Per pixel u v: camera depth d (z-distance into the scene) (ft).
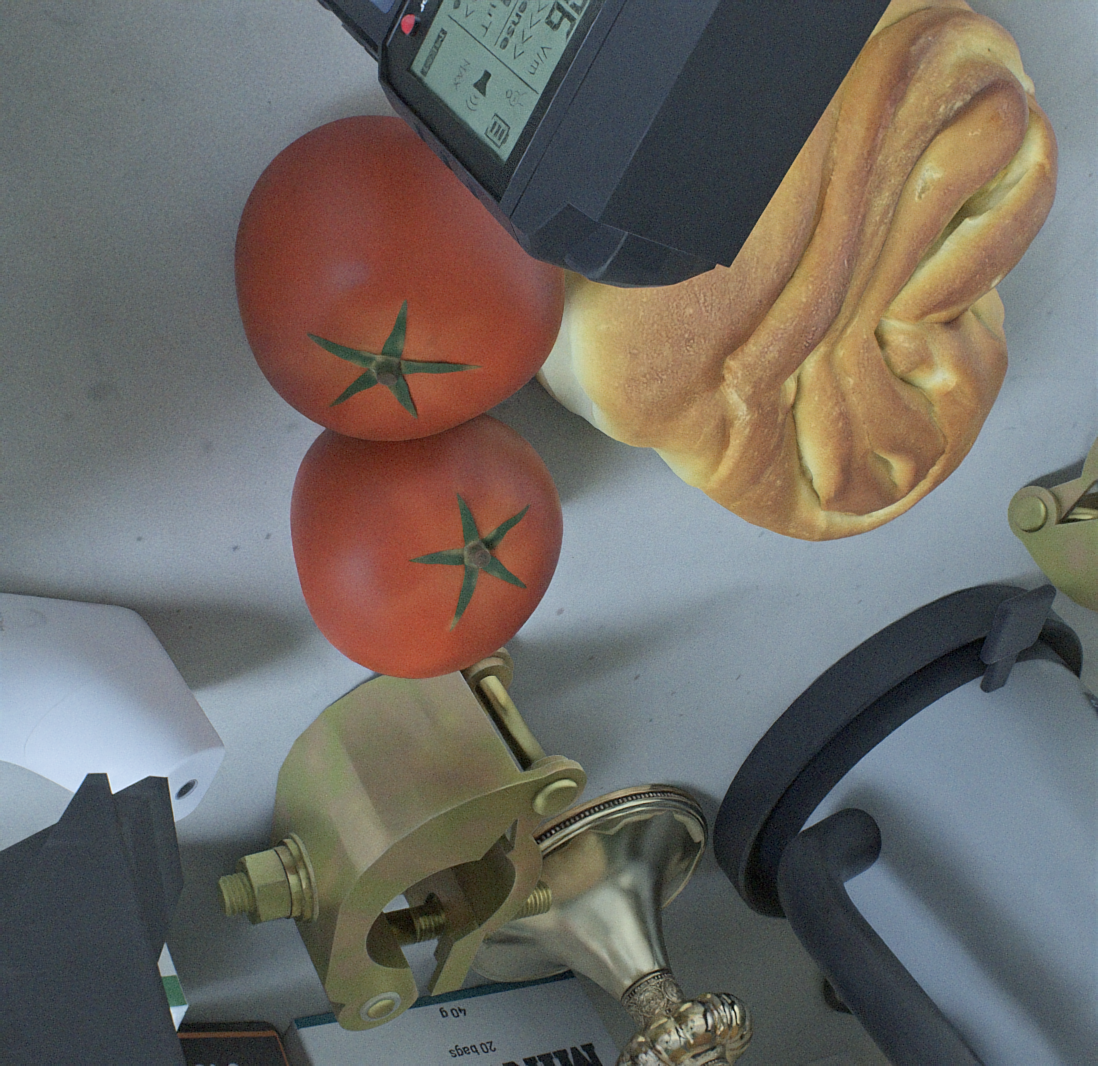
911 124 0.949
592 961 1.602
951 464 1.203
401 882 1.172
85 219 0.825
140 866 0.306
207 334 0.925
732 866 1.762
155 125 0.808
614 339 0.974
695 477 1.111
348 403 0.826
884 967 1.351
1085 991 1.410
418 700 1.215
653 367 0.977
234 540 1.059
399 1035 1.634
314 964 1.321
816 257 0.971
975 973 1.484
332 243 0.750
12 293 0.832
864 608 1.606
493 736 1.195
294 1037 1.579
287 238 0.759
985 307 1.132
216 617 1.103
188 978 1.425
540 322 0.812
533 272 0.797
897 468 1.171
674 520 1.316
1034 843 1.498
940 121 0.951
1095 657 2.063
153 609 1.063
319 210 0.753
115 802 0.305
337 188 0.755
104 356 0.895
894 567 1.579
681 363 0.976
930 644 1.625
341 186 0.755
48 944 0.240
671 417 1.017
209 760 1.001
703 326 0.960
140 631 1.031
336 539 0.921
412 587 0.932
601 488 1.233
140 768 0.961
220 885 1.196
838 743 1.644
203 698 1.157
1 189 0.784
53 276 0.839
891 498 1.186
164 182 0.835
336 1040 1.586
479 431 0.960
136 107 0.794
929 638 1.631
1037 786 1.536
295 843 1.226
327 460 0.942
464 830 1.166
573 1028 1.769
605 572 1.316
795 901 1.425
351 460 0.929
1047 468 1.607
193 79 0.801
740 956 2.141
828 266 0.970
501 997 1.759
